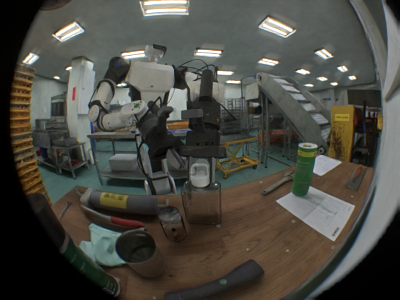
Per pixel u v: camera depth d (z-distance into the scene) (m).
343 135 0.660
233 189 0.411
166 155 0.328
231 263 0.121
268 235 0.181
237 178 1.839
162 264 0.095
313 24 1.250
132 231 0.127
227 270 0.104
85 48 1.305
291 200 0.287
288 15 1.244
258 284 0.060
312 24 1.260
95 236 0.095
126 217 0.214
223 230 0.220
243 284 0.061
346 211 0.134
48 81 1.922
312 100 1.722
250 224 0.231
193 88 0.351
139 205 0.238
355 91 0.625
